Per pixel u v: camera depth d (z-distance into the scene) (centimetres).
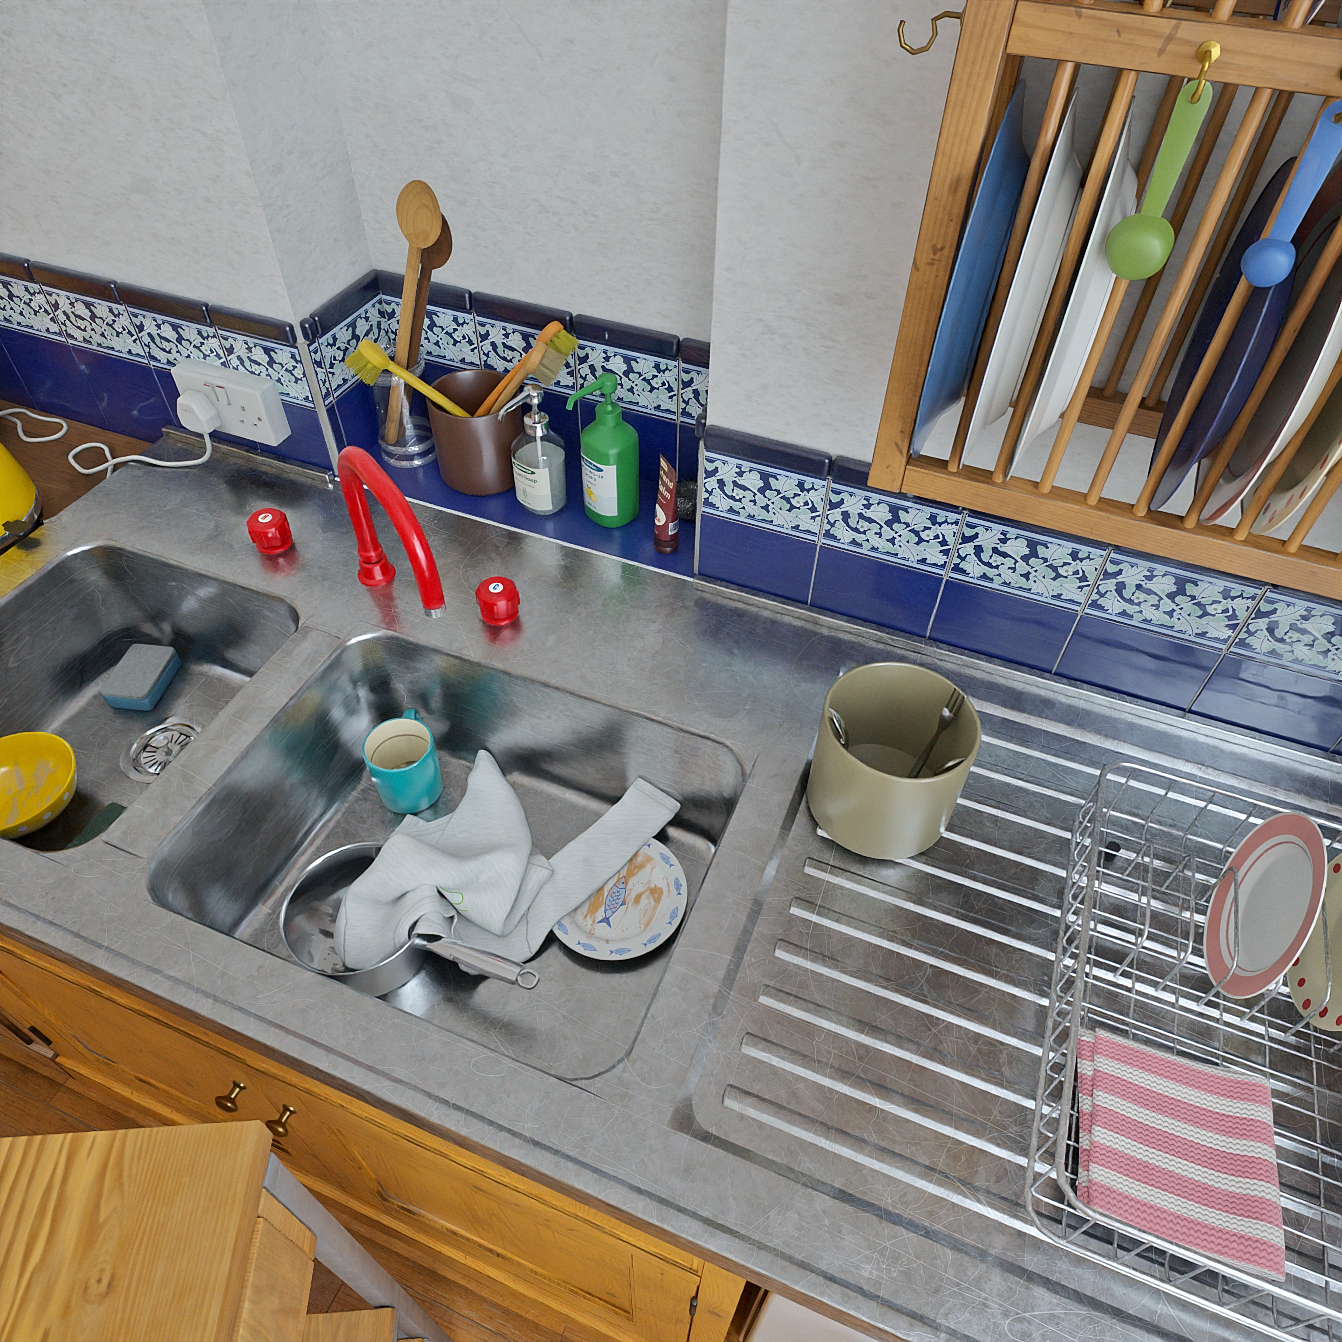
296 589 120.6
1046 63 72.7
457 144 113.8
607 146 107.2
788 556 114.9
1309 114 68.9
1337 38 50.9
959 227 64.1
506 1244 126.0
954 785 88.5
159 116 106.4
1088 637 106.6
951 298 62.0
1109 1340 69.0
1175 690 107.1
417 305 119.5
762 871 94.6
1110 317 65.3
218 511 130.8
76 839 115.9
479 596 114.9
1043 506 76.4
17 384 150.1
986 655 114.0
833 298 91.7
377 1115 97.7
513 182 114.5
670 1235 73.5
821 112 80.9
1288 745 105.3
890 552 108.8
